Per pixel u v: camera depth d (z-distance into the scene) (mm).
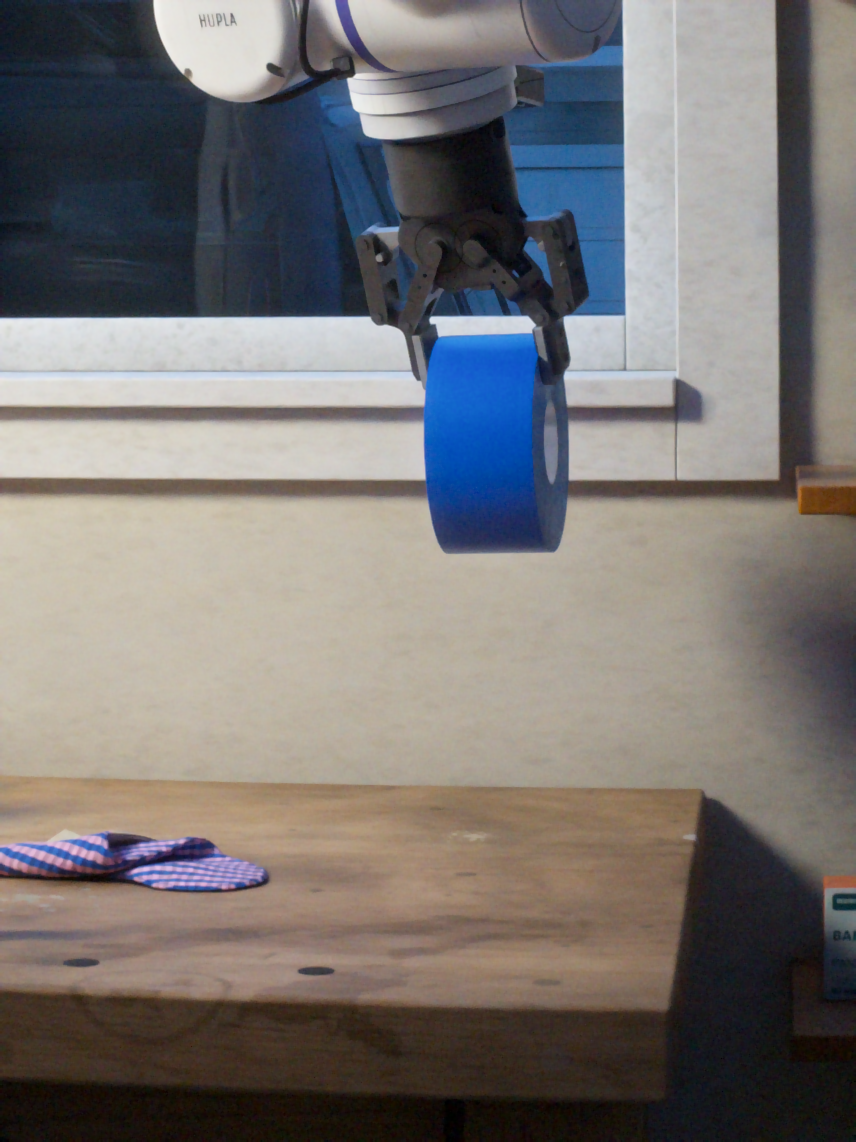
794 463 1970
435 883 1664
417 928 1544
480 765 2003
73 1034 1410
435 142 1732
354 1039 1387
